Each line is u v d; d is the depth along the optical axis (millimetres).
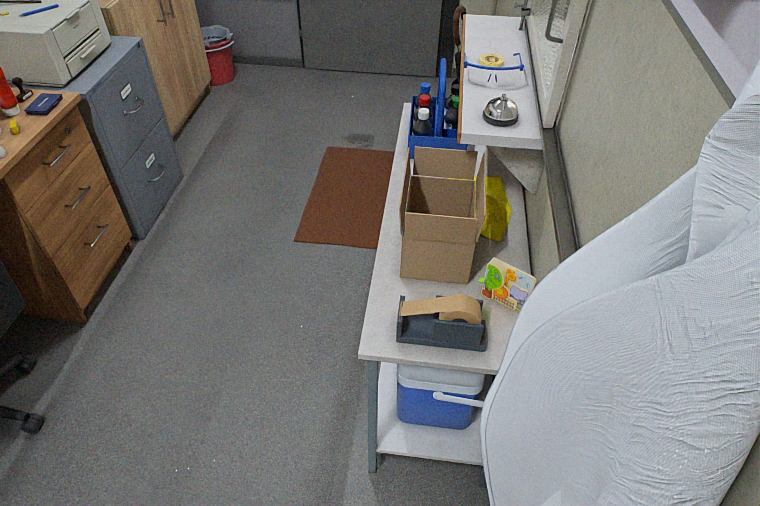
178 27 2826
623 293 423
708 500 440
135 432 1774
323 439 1760
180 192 2652
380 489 1648
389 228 1498
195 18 3008
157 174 2476
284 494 1636
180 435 1767
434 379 1430
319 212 2543
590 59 1039
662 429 435
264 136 3002
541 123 1265
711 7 583
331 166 2798
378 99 3291
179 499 1625
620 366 457
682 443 423
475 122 1293
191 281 2242
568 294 513
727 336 364
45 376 1921
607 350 461
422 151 1388
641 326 419
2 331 1549
